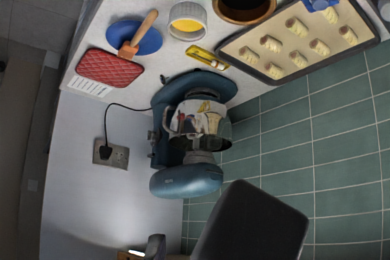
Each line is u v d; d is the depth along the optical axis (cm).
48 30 216.7
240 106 106.8
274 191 85.6
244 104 105.2
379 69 63.2
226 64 82.2
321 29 63.2
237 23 47.8
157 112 103.9
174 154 101.3
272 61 78.6
